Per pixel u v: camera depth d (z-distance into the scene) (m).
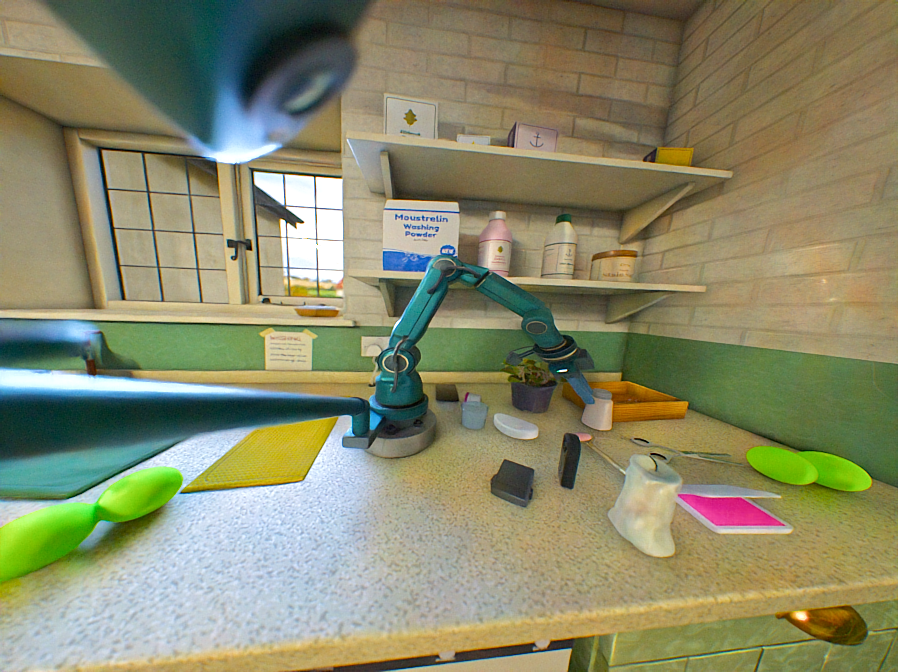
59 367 0.677
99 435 0.062
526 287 0.629
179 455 0.373
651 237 0.763
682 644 0.263
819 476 0.343
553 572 0.223
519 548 0.244
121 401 0.066
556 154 0.506
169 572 0.213
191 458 0.367
